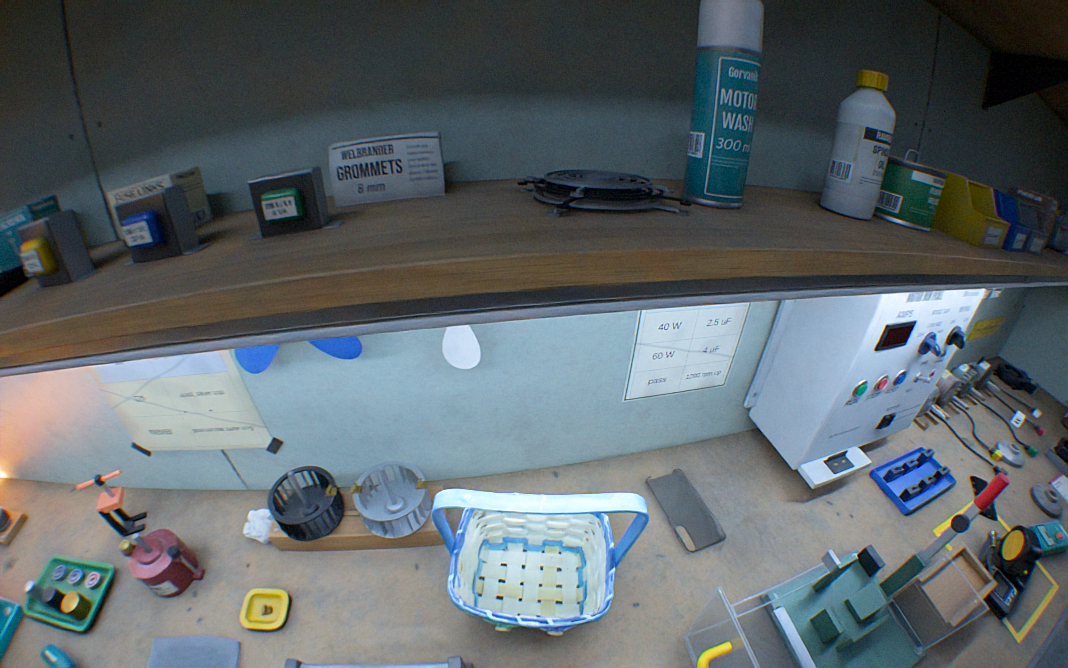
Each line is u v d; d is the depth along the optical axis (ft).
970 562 1.050
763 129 1.276
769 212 0.933
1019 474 1.492
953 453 1.812
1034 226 1.019
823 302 1.521
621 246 0.629
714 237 0.690
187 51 0.858
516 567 1.606
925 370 1.564
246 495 1.909
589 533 1.546
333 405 1.714
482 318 0.685
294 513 1.647
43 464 1.662
